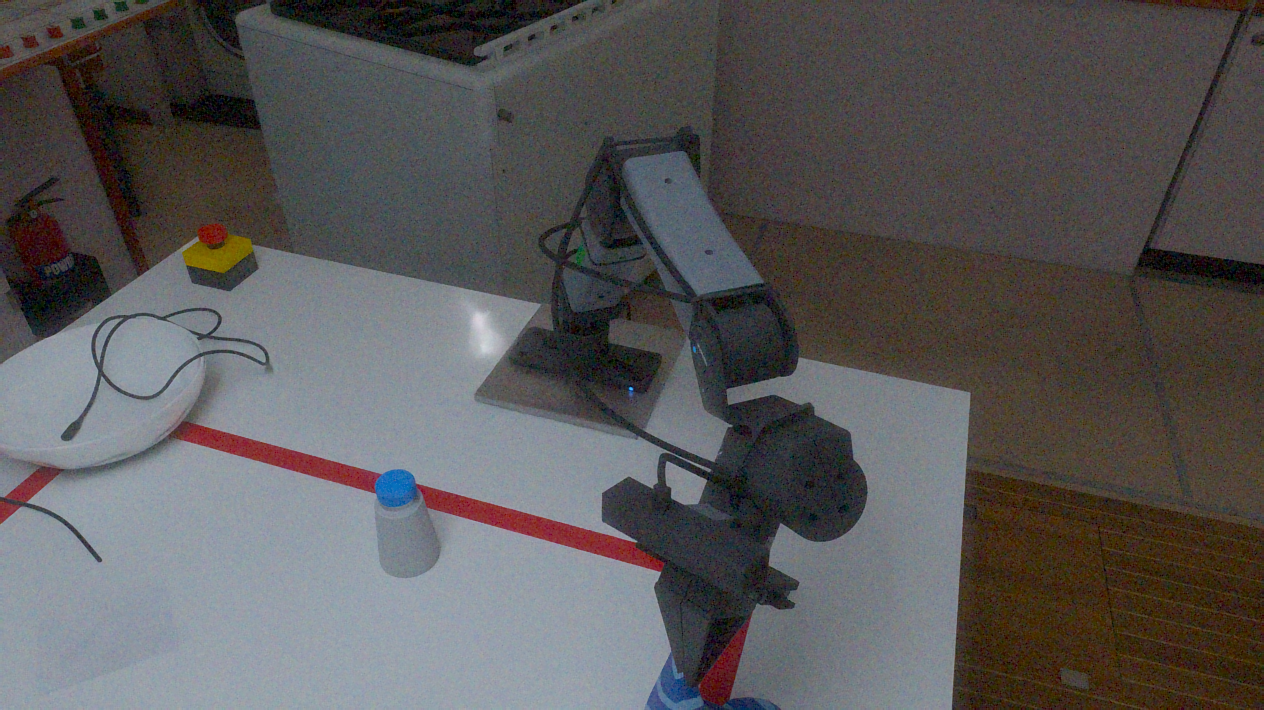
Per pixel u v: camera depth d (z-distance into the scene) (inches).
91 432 41.62
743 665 32.93
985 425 93.22
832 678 32.57
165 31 143.05
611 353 45.49
